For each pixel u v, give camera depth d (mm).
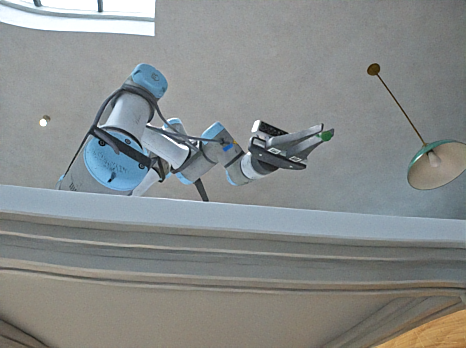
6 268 201
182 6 1724
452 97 2181
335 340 467
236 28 1833
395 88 2144
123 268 197
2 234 199
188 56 1967
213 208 228
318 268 218
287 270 213
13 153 2575
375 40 1871
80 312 361
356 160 2712
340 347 461
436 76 2048
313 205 3215
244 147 2576
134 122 500
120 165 402
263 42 1902
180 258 216
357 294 231
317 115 2336
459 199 3191
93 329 421
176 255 217
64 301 333
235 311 350
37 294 321
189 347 490
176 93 2175
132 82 563
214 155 694
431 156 1413
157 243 213
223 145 678
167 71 2045
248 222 224
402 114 2323
